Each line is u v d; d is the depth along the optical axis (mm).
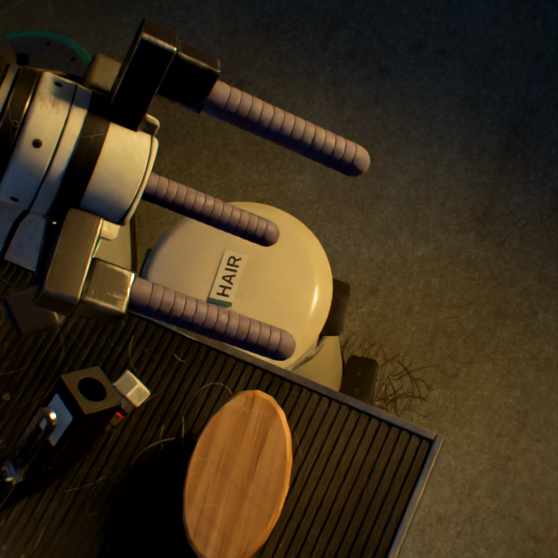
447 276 1425
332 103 1595
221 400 569
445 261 1436
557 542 1235
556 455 1285
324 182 1528
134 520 543
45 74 411
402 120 1561
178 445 561
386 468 538
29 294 444
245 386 572
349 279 1444
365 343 1394
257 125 419
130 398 557
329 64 1633
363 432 550
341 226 1487
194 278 1047
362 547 521
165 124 1622
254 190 1539
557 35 1596
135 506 548
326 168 1539
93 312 408
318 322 1031
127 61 396
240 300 1027
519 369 1346
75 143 398
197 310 425
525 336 1366
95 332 601
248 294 1029
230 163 1568
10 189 404
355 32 1656
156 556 533
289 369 1031
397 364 1373
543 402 1320
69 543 543
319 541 524
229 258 1049
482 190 1483
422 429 544
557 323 1369
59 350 599
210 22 1711
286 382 569
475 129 1535
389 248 1459
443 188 1494
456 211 1472
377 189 1509
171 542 535
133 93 401
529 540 1241
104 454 564
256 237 523
